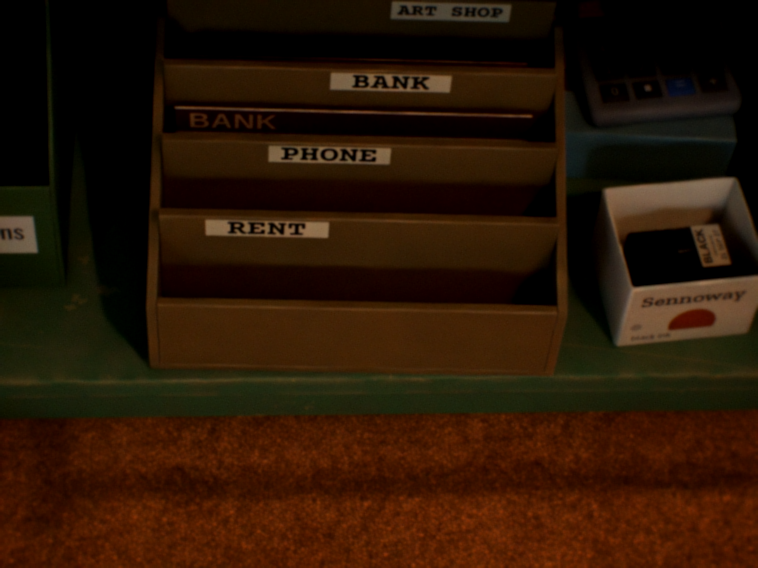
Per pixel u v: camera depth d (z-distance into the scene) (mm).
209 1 1150
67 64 1222
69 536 1169
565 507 1197
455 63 1184
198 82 1146
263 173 1150
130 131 1280
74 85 1279
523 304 1190
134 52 1322
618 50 1260
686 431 1234
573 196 1265
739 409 1245
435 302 1187
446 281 1169
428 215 1124
